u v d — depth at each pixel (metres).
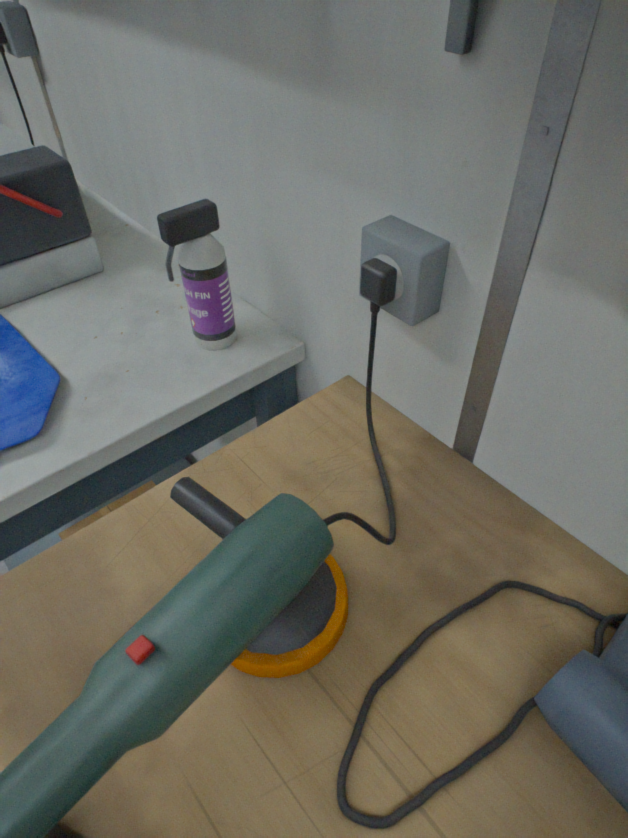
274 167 0.730
